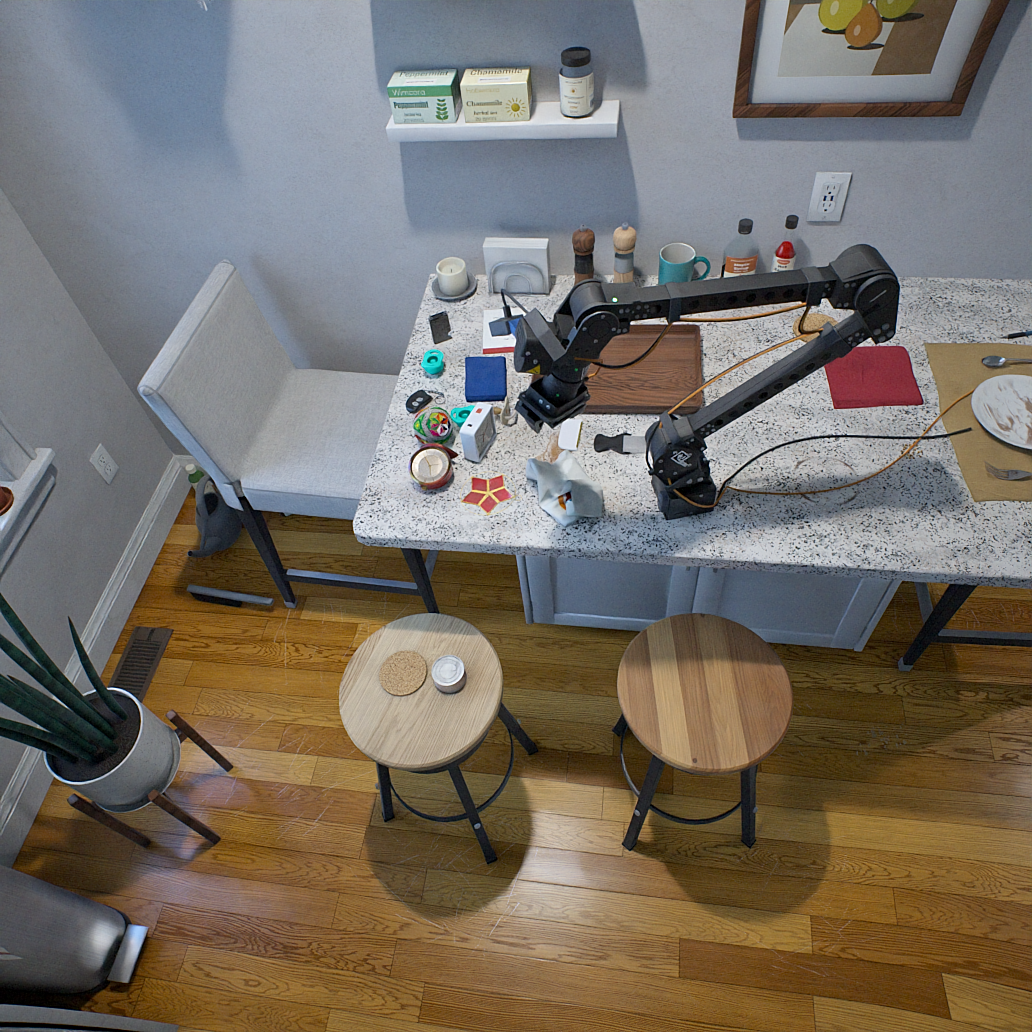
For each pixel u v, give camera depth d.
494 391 1.672
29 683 2.142
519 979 1.827
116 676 2.406
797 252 1.792
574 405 1.228
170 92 1.686
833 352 1.221
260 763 2.201
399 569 2.547
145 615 2.535
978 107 1.487
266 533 2.179
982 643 2.029
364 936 1.913
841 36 1.412
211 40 1.584
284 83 1.638
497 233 1.858
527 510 1.497
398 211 1.849
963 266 1.758
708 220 1.759
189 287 2.127
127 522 2.529
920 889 1.857
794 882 1.894
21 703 1.508
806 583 1.911
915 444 1.500
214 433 1.879
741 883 1.905
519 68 1.532
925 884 1.862
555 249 1.871
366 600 2.488
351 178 1.797
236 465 1.953
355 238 1.926
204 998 1.861
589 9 1.447
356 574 2.551
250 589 2.556
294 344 2.243
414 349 1.808
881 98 1.487
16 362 2.033
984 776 1.996
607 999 1.786
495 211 1.813
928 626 1.996
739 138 1.602
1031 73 1.436
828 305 1.763
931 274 1.787
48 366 2.148
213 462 1.896
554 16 1.465
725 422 1.315
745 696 1.564
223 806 2.138
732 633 1.648
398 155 1.736
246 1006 1.843
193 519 2.757
